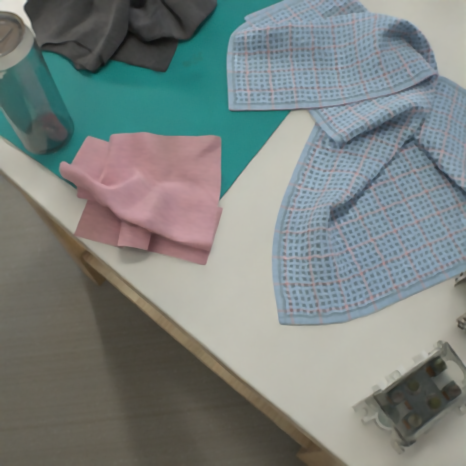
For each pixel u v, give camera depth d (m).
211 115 0.665
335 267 0.579
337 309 0.571
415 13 0.731
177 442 1.365
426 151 0.634
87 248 0.614
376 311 0.572
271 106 0.666
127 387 1.419
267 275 0.589
